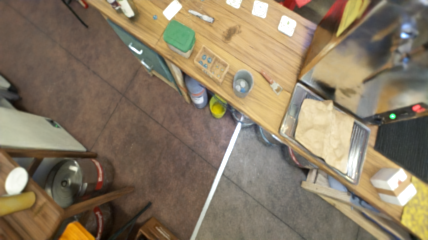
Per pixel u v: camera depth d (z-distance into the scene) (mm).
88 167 1314
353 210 1396
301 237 1468
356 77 560
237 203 1535
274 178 1582
